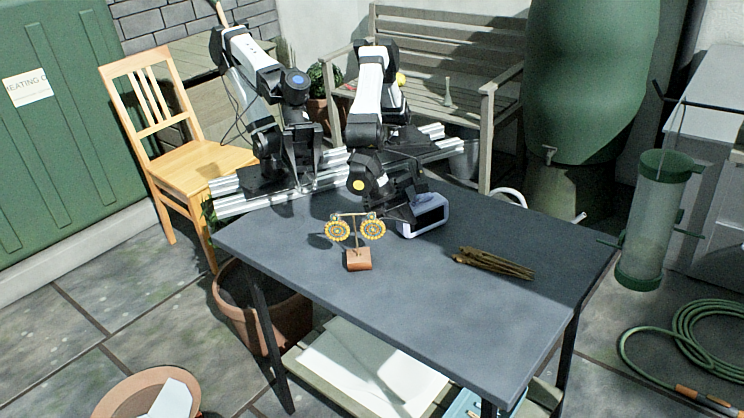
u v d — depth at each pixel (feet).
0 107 7.088
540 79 7.253
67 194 8.154
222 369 6.434
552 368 6.032
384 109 4.824
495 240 4.093
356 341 5.574
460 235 4.184
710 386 5.663
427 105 9.178
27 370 6.690
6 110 7.152
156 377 5.995
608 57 6.648
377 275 3.867
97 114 8.139
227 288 6.332
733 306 6.467
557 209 8.208
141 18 10.272
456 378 3.100
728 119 6.157
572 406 5.605
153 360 6.651
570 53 6.759
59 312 7.562
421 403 4.892
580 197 8.004
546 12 6.800
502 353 3.172
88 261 8.543
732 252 6.525
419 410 4.832
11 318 7.543
